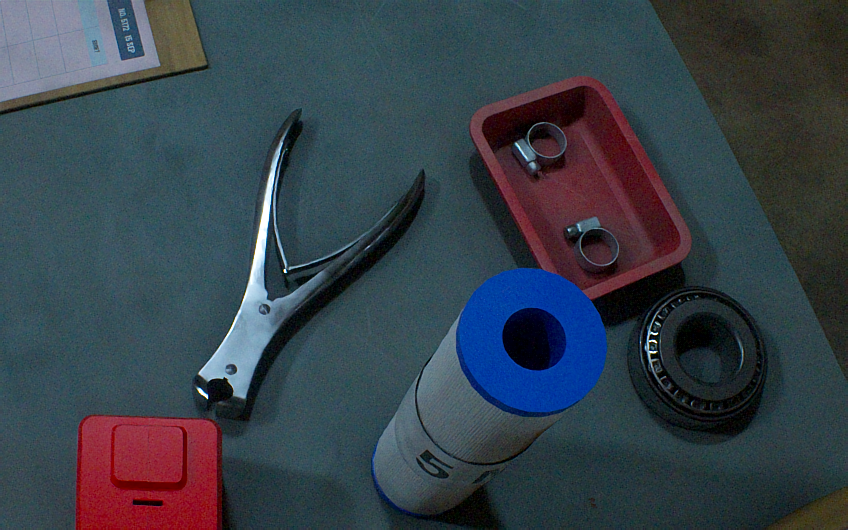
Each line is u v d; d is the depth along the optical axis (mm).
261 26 814
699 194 828
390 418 723
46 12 783
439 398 526
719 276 806
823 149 1939
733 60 1973
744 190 838
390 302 753
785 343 796
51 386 690
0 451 668
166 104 777
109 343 708
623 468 738
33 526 655
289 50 811
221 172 766
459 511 708
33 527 655
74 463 675
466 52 837
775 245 825
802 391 784
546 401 478
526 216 755
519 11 860
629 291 788
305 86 802
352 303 748
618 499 730
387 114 805
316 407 717
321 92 802
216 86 789
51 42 774
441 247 774
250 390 713
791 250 1846
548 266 744
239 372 696
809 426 774
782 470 758
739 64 1973
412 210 781
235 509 684
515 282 496
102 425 600
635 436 748
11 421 677
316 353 731
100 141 758
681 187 828
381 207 777
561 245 788
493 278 495
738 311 770
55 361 696
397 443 618
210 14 811
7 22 774
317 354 730
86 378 696
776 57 1997
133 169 755
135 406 696
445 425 537
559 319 493
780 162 1909
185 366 711
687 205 823
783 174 1901
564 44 856
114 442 591
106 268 726
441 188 791
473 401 493
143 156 760
